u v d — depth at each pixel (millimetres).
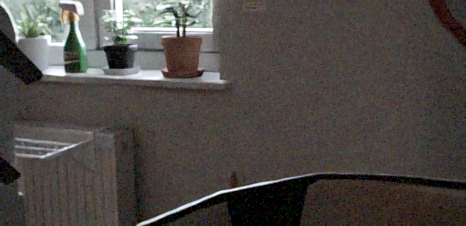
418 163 2016
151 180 2411
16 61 417
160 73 2428
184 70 2304
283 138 2181
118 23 2412
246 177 2256
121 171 2325
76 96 2492
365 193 175
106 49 2397
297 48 2118
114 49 2383
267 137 2204
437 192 169
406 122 2013
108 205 2328
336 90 2087
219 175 2296
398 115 2020
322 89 2104
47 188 2428
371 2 2004
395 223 174
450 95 1951
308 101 2129
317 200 176
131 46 2400
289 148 2178
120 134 2309
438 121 1975
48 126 2437
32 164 2445
